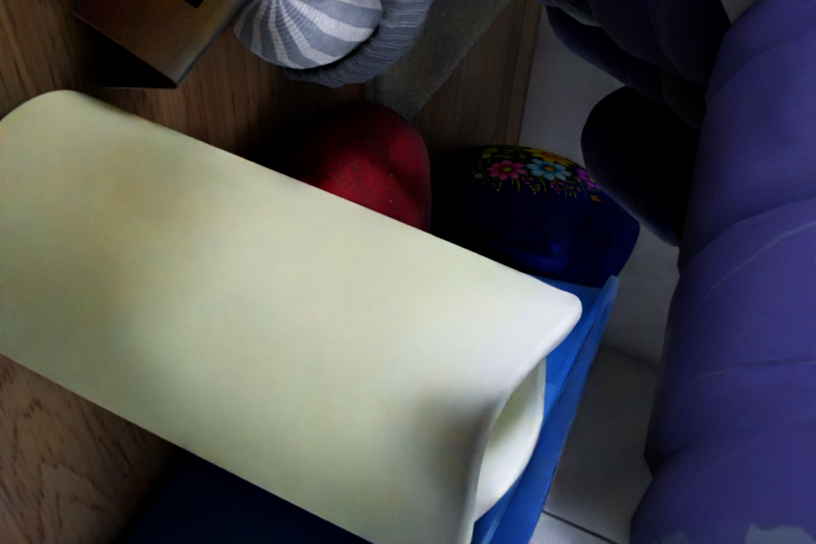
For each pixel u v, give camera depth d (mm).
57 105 270
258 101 396
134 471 423
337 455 229
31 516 357
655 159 110
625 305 960
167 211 245
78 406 359
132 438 409
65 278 245
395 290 233
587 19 63
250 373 232
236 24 335
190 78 343
